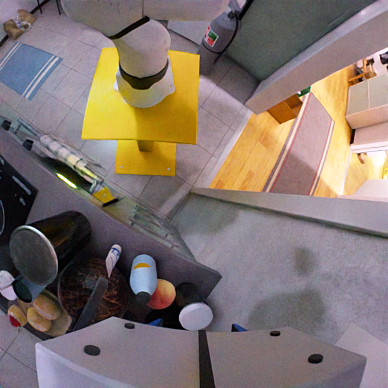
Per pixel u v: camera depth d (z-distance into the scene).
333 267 0.210
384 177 2.230
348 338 0.112
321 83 1.723
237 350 0.055
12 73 0.914
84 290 0.270
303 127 1.616
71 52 1.071
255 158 1.486
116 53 0.435
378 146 1.411
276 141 1.535
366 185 1.908
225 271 0.472
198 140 1.368
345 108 1.868
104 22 0.156
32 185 0.339
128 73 0.320
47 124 1.087
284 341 0.057
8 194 0.318
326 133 1.720
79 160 0.531
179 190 1.351
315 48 0.667
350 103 1.780
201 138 1.373
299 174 1.610
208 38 0.923
